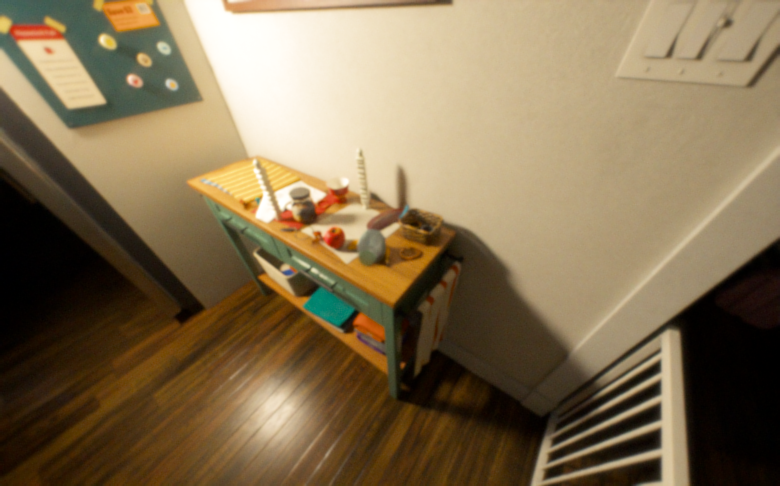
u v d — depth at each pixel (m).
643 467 1.056
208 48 1.133
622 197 0.559
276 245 1.010
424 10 0.578
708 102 0.419
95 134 1.001
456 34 0.568
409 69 0.671
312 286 1.533
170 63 1.087
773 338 1.449
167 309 1.492
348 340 1.287
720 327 1.505
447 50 0.596
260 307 1.679
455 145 0.716
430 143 0.758
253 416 1.222
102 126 1.007
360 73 0.762
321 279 0.925
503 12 0.503
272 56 0.933
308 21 0.766
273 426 1.190
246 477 1.060
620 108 0.483
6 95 0.834
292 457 1.105
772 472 1.037
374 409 1.232
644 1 0.400
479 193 0.756
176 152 1.224
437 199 0.861
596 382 0.891
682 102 0.435
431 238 0.786
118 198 1.124
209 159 1.345
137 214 1.197
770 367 1.334
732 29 0.367
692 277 0.550
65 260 2.051
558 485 1.022
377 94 0.769
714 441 1.114
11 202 2.736
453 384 1.307
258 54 0.970
